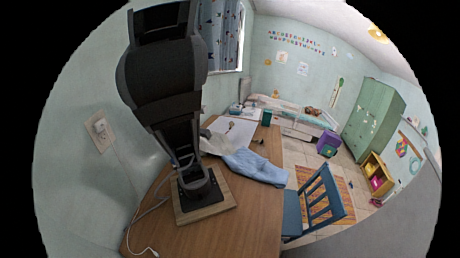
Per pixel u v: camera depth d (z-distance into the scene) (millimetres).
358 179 1354
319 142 1578
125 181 299
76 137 83
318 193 1160
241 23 636
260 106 1643
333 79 1294
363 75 795
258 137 654
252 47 1333
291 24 690
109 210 228
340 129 2043
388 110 542
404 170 503
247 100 1833
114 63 89
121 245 240
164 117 86
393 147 756
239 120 784
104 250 161
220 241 312
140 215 329
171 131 185
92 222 151
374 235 146
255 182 453
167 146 173
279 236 326
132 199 340
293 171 1353
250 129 707
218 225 343
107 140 192
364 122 1231
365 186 1261
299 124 1622
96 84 78
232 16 233
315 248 426
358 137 1469
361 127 1344
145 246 265
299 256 533
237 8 204
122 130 241
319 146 1562
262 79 1850
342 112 1725
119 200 275
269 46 1243
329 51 856
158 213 346
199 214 344
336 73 1158
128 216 318
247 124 750
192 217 335
